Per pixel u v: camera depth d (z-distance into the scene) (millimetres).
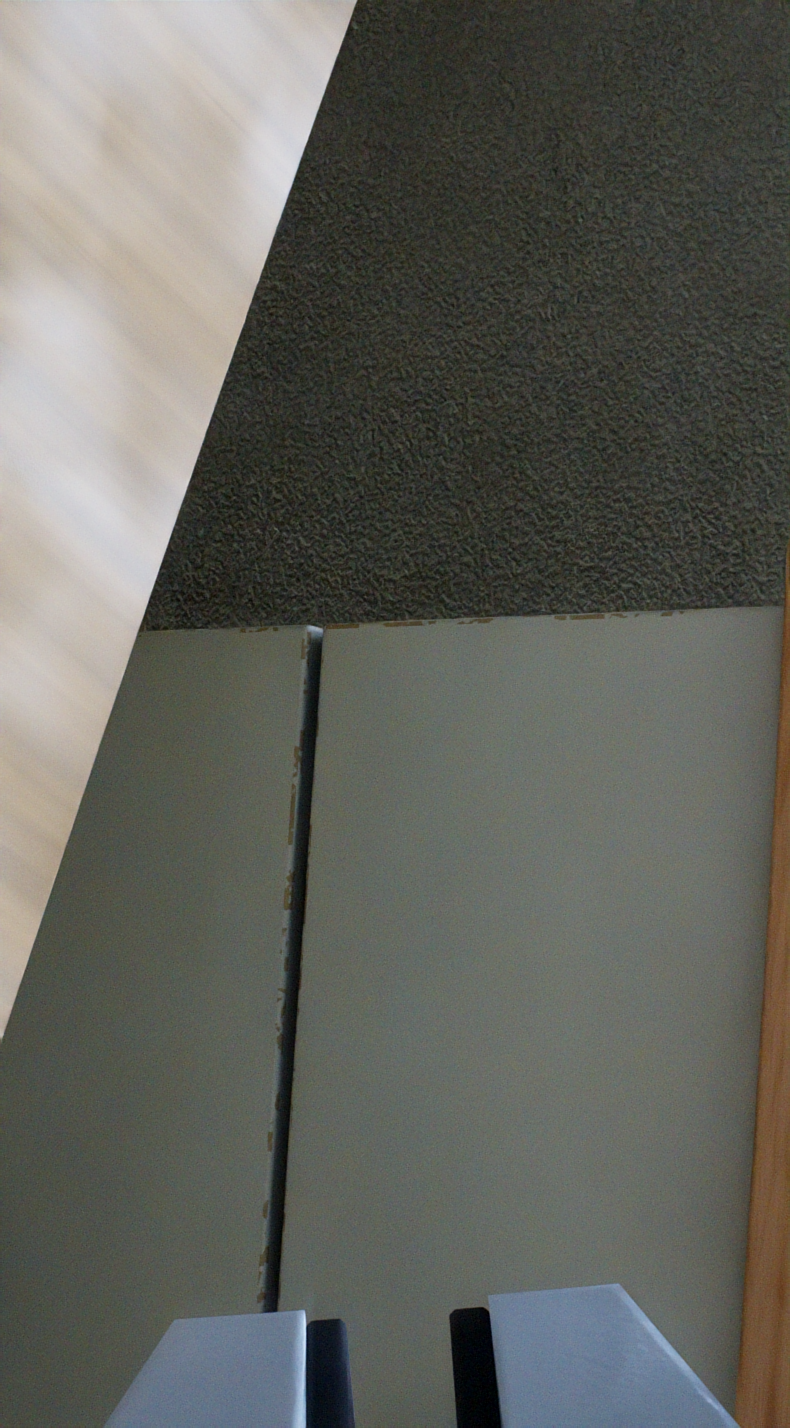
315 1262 651
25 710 544
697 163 1103
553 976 620
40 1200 707
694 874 600
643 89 1123
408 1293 633
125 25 567
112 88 564
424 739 650
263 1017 669
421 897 645
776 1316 563
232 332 592
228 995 677
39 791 547
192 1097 680
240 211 595
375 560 1179
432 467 1167
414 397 1177
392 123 1203
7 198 541
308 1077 659
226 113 591
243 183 595
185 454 581
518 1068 622
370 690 661
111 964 702
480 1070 629
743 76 1094
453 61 1186
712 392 1086
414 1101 639
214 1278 669
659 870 606
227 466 1238
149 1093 689
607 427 1115
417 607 1163
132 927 699
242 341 1241
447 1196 630
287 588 1207
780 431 1065
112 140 564
